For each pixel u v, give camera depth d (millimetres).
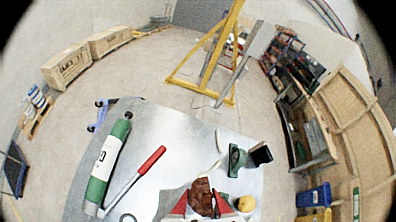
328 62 1315
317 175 1438
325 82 1479
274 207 1241
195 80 2046
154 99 1571
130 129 384
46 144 735
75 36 1035
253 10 2938
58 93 1093
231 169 402
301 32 2095
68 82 1149
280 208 1250
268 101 2544
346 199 585
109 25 1749
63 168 756
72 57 989
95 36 1381
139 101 452
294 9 1957
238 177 408
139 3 2044
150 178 328
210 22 3990
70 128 986
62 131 919
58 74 863
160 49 2420
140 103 449
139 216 262
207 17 3795
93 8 910
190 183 355
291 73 2450
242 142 496
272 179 1462
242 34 4169
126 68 1766
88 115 1157
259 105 2285
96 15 1143
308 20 1993
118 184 288
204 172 374
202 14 3696
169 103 1607
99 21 1360
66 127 965
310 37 1739
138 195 292
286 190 1431
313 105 1478
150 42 2562
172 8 3564
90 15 996
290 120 2157
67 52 892
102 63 1698
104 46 1601
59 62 768
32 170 471
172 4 3368
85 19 960
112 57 1861
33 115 596
